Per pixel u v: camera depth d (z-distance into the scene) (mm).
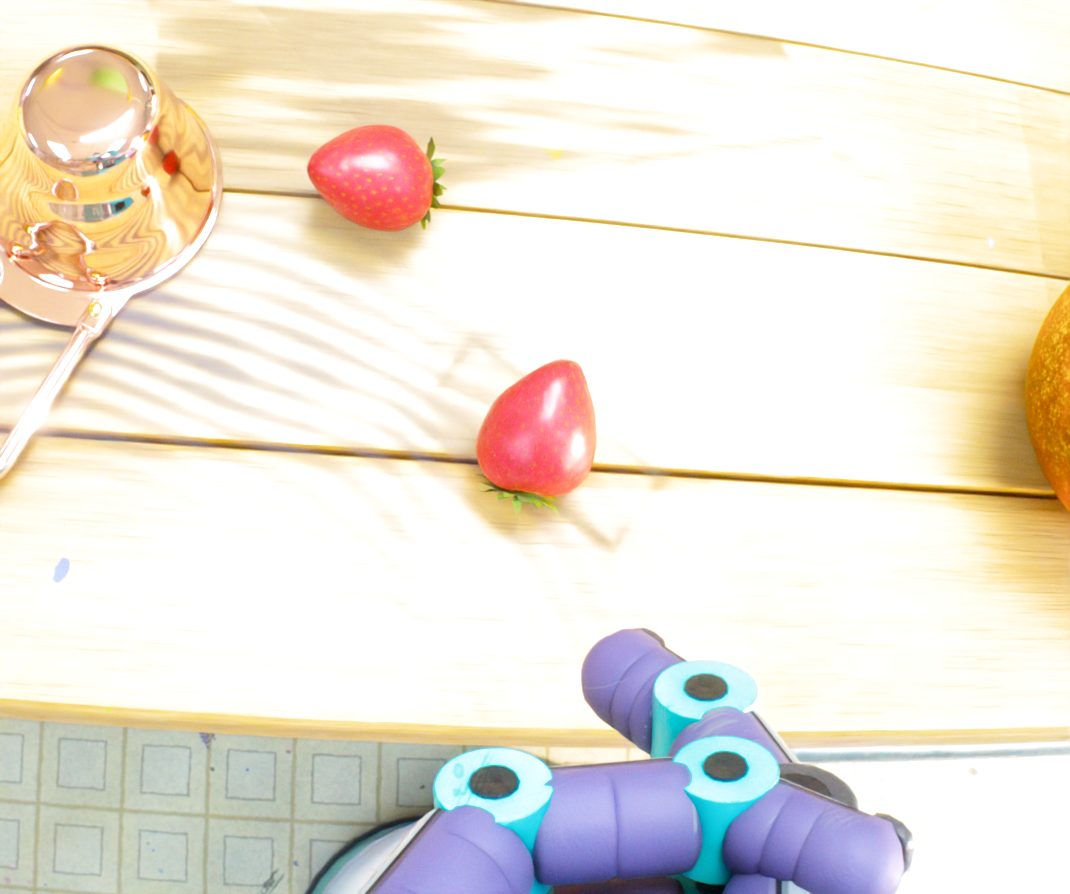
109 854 1075
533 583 279
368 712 266
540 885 162
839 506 296
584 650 277
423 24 311
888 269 316
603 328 298
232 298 284
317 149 274
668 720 190
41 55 292
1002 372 314
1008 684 292
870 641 289
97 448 270
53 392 265
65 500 266
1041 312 321
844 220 317
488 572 278
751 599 287
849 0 337
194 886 1081
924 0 342
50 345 274
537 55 314
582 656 277
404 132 282
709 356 300
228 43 301
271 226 290
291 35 304
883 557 295
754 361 302
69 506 266
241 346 281
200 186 279
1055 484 284
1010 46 344
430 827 154
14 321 274
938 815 1215
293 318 285
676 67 320
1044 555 303
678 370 298
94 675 258
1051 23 350
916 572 296
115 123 249
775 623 286
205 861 1089
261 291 286
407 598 273
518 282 297
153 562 266
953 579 297
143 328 279
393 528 277
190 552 268
